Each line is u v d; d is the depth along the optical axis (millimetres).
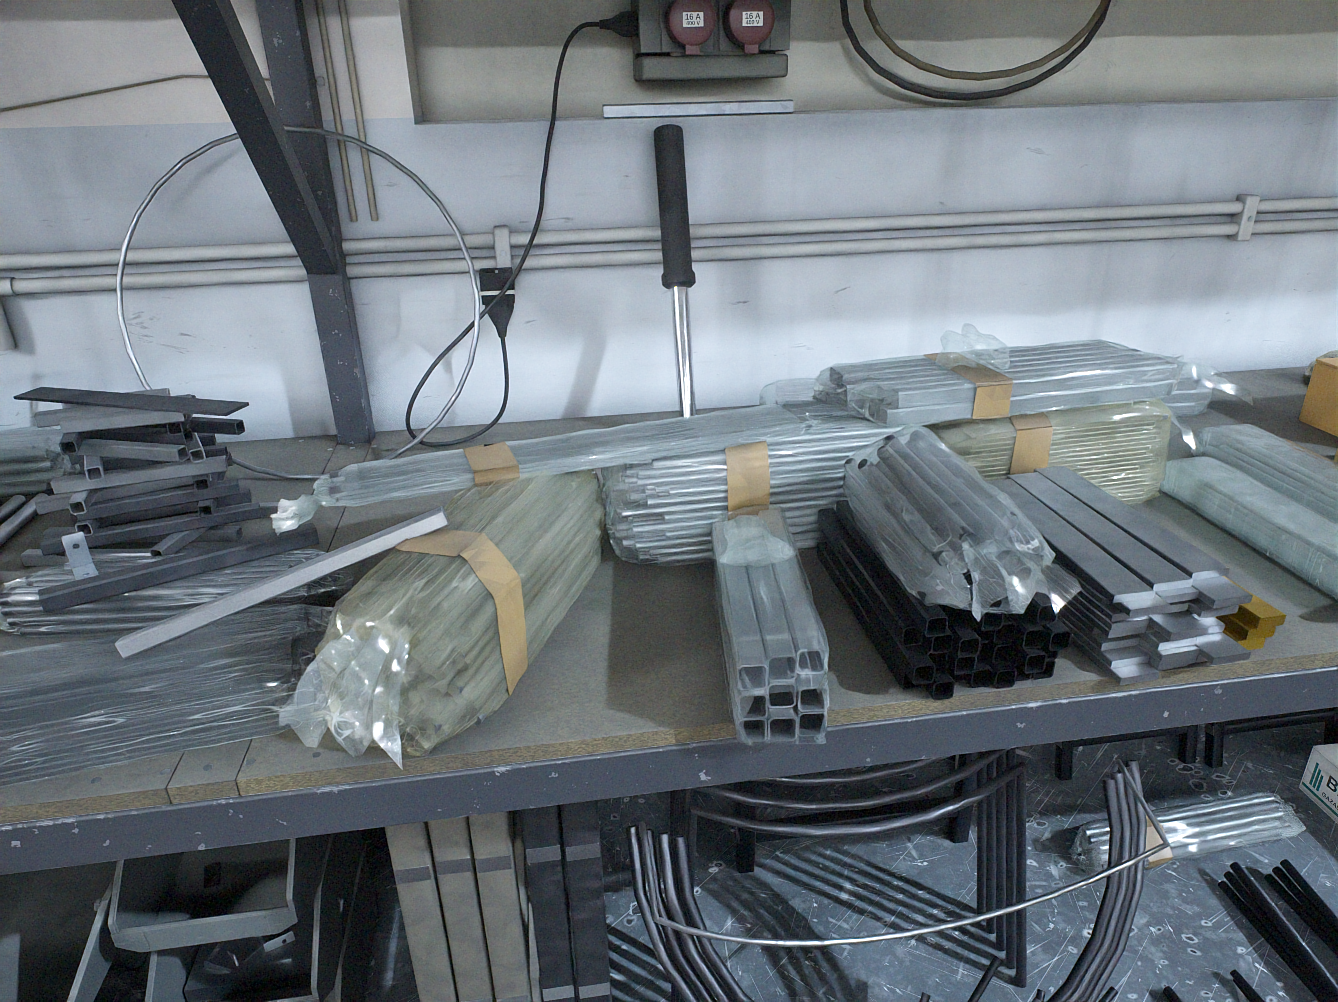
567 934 1057
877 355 1584
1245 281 1635
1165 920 1535
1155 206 1528
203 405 1042
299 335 1421
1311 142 1545
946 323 1579
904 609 843
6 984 1115
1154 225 1564
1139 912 1551
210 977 1253
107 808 735
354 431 1437
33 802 723
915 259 1523
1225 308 1651
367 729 797
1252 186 1562
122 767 759
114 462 1088
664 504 1026
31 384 1390
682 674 862
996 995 1417
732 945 1508
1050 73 1508
